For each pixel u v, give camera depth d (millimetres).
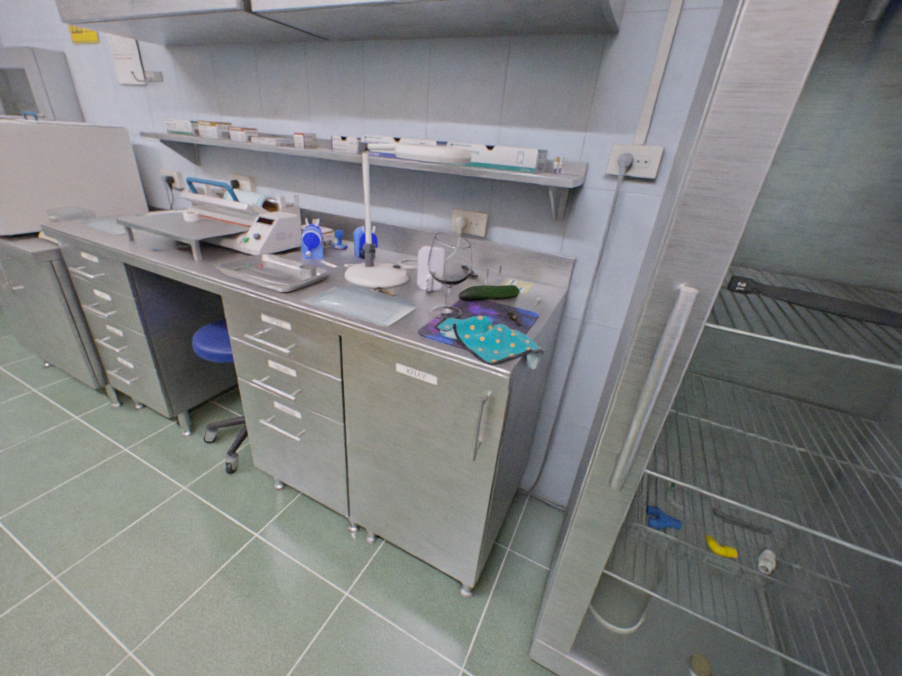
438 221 1359
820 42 392
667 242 516
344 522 1431
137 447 1680
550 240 1209
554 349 1337
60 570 1210
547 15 868
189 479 1551
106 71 1868
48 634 1061
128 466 1586
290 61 1394
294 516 1438
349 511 1271
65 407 1871
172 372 1591
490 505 978
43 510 1386
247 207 1312
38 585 1168
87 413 1846
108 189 1807
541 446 1512
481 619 1175
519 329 920
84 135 1683
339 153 1226
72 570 1213
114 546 1290
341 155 1220
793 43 400
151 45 1673
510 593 1248
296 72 1399
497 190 1227
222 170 1755
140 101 1836
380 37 1189
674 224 505
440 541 1094
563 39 1007
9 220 1550
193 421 1850
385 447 1052
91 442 1686
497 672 1059
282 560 1289
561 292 1189
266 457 1375
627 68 969
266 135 1549
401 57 1211
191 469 1596
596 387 1318
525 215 1216
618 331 1216
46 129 1575
